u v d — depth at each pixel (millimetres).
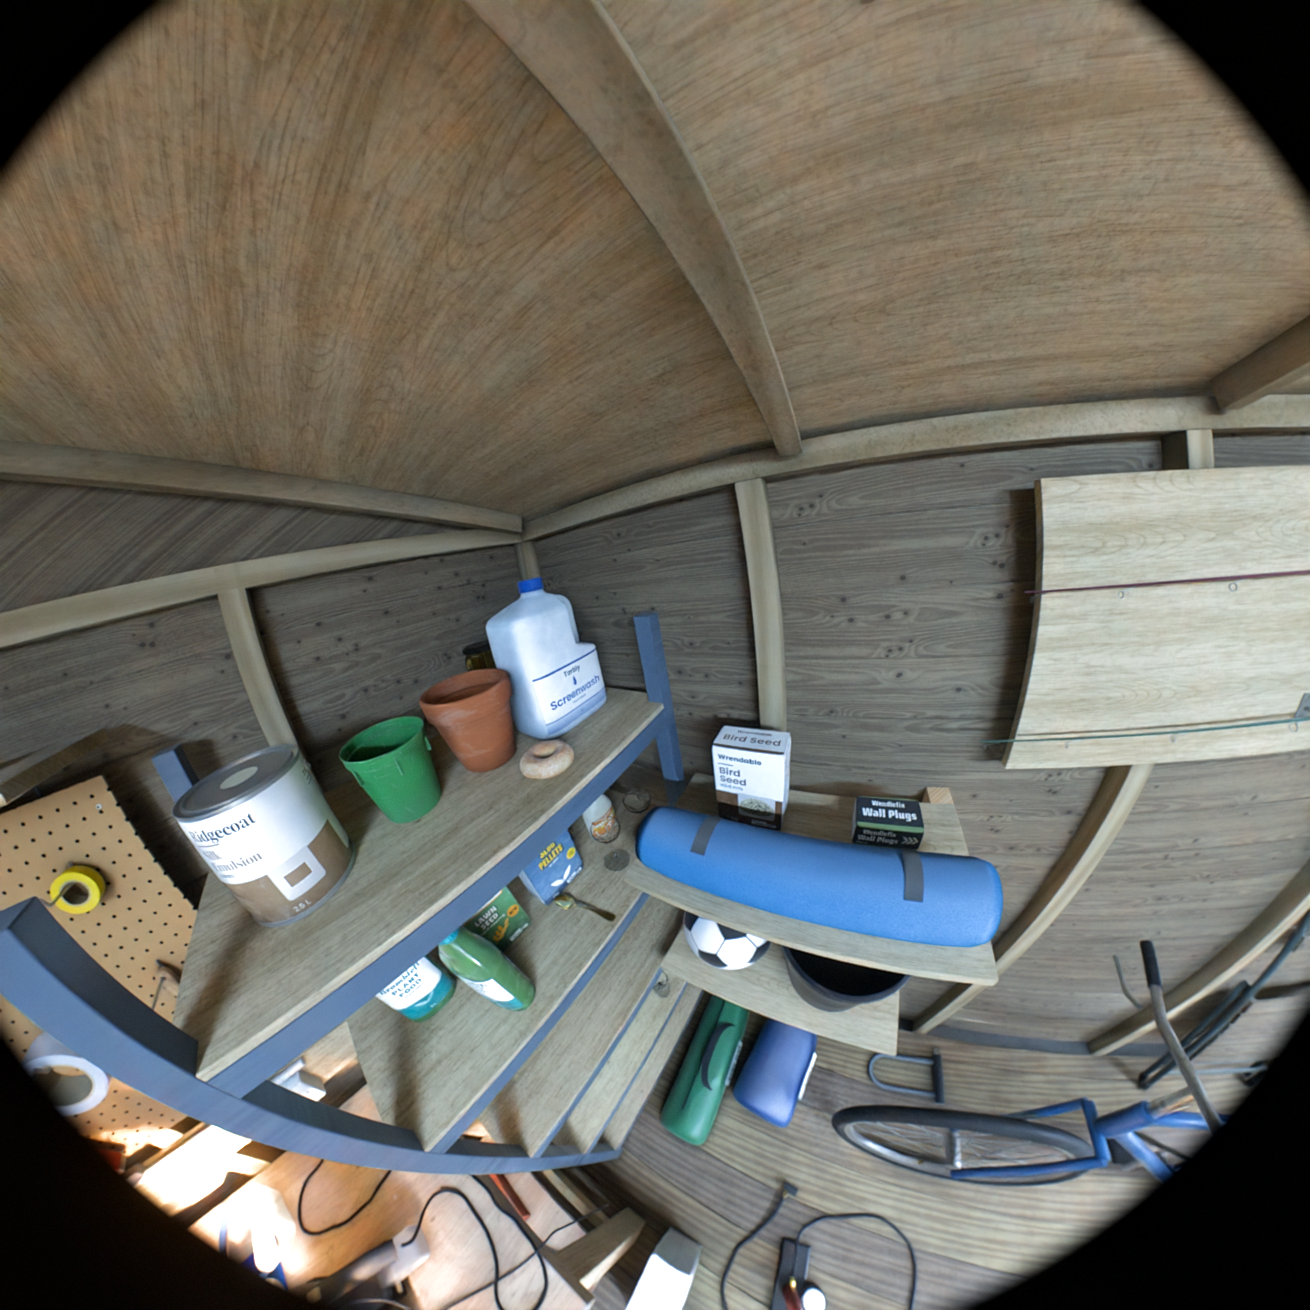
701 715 663
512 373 263
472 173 78
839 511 427
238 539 295
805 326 207
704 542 567
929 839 316
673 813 430
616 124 53
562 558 781
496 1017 241
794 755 559
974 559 324
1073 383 155
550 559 808
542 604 524
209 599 257
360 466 369
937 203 73
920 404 285
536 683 485
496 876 260
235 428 189
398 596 554
